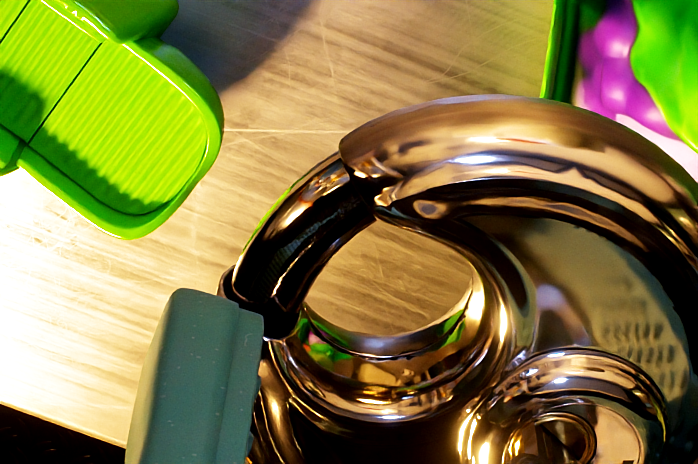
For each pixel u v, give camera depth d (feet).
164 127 0.976
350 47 1.031
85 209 0.988
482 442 0.623
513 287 0.596
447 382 0.627
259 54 1.034
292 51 1.033
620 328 0.609
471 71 1.036
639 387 0.615
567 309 0.604
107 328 1.134
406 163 0.580
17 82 0.975
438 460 0.641
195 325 0.561
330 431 0.631
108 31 0.912
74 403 1.166
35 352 1.146
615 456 0.626
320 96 1.047
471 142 0.578
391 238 1.095
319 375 0.624
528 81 1.039
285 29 1.026
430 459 0.641
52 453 4.793
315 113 1.053
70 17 0.912
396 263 1.104
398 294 1.115
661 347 0.614
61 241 1.102
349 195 0.593
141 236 0.991
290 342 0.613
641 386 0.617
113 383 1.156
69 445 4.776
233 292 0.622
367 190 0.585
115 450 4.779
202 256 1.105
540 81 1.038
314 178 0.599
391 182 0.581
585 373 0.609
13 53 0.965
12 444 4.782
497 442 0.620
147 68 0.964
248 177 1.076
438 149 0.579
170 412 0.532
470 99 0.593
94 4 0.911
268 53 1.034
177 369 0.545
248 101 1.050
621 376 0.613
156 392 0.539
